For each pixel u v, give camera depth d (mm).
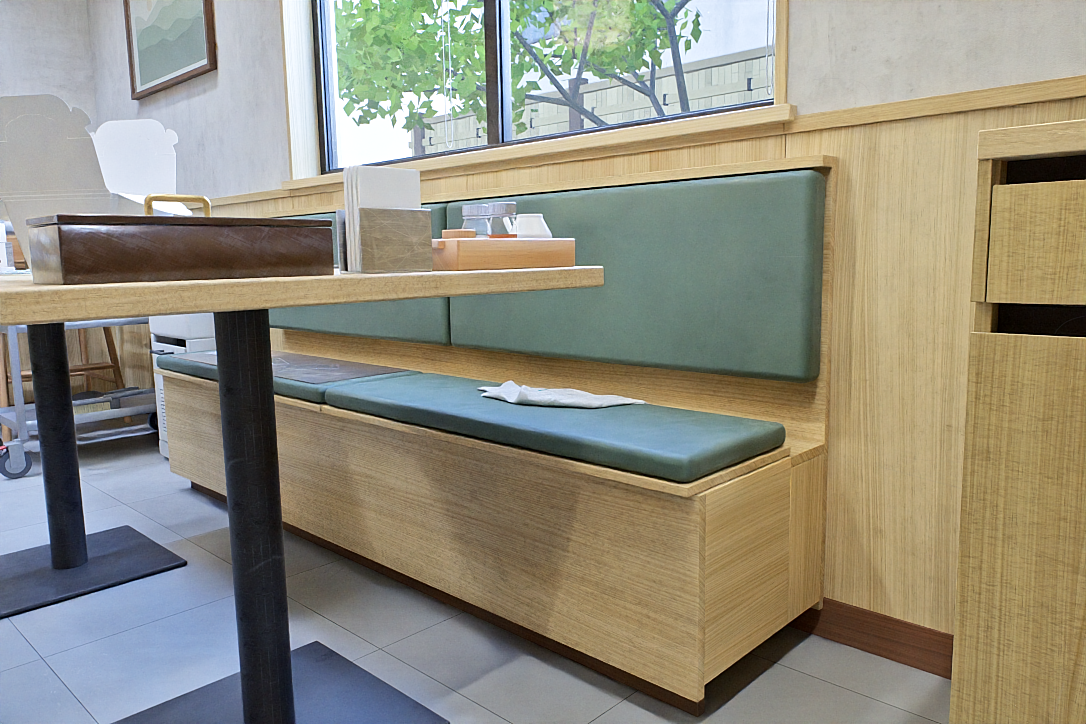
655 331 1611
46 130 828
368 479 1763
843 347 1431
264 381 1148
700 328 1537
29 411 3078
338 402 1773
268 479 1164
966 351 1290
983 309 875
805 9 1413
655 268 1594
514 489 1432
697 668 1193
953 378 1309
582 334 1749
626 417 1423
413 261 947
